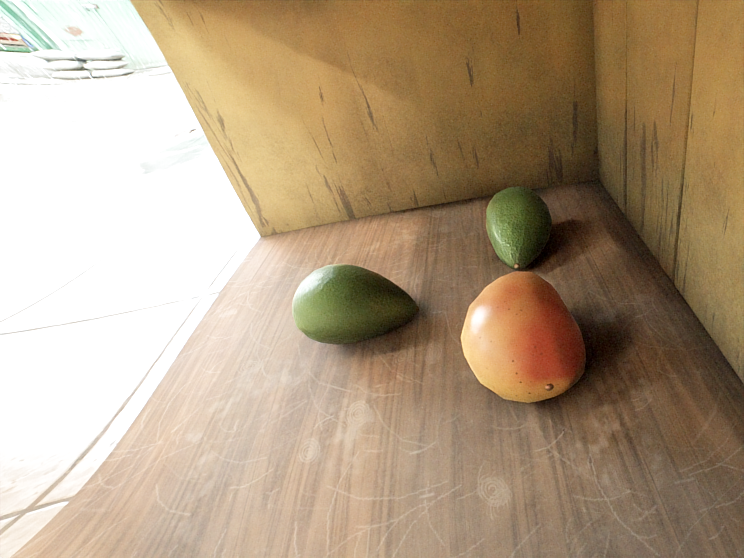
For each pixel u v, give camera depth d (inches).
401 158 18.40
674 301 14.06
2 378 14.95
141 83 143.62
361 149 17.50
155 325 18.12
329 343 11.54
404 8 14.83
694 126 10.93
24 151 49.17
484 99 18.13
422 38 15.74
